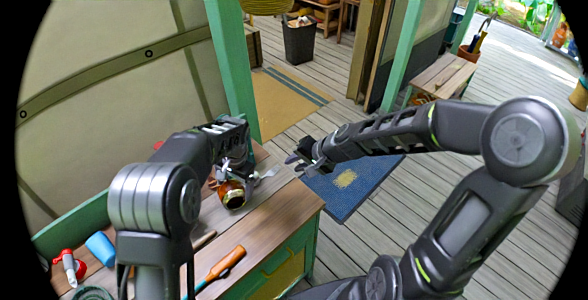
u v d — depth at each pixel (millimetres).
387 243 1610
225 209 829
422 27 2370
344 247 1593
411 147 421
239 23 820
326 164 633
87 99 761
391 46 2112
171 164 295
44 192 780
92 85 750
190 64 972
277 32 3893
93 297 605
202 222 795
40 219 802
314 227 948
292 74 3018
